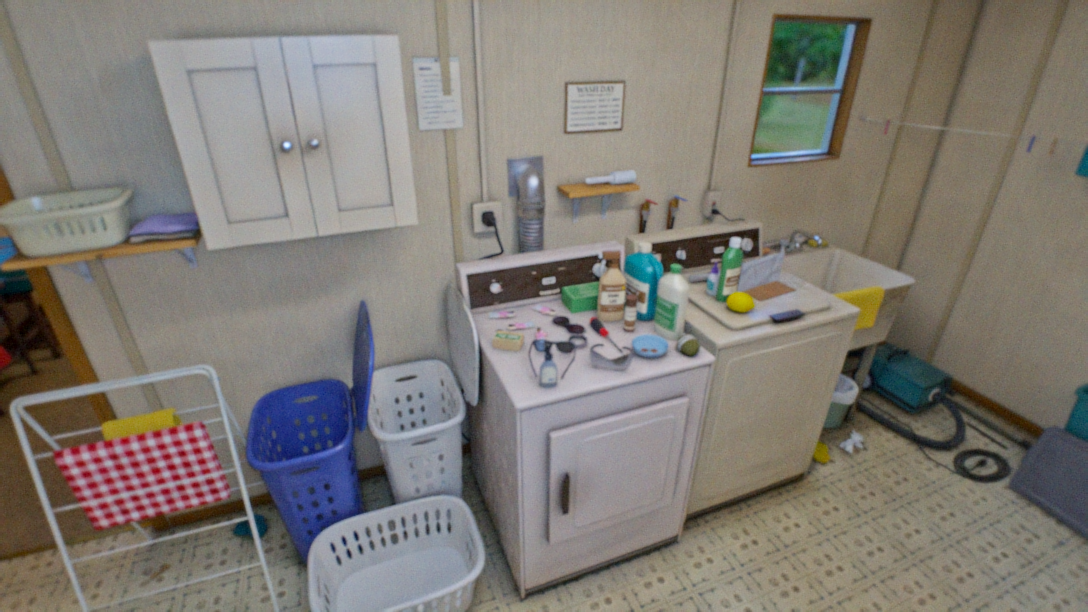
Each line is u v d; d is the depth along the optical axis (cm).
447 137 189.9
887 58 248.3
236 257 182.0
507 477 175.0
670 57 208.0
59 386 308.3
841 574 198.4
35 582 193.4
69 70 143.1
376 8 164.6
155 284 176.0
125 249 147.5
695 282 215.5
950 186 286.8
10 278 303.4
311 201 162.2
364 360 180.2
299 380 211.0
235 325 192.1
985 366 285.1
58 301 166.1
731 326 184.1
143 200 164.0
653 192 233.3
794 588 193.7
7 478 241.1
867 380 299.0
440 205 200.7
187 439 161.0
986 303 279.5
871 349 258.7
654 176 229.8
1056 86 233.6
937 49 257.5
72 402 294.5
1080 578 192.8
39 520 219.7
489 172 202.0
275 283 190.8
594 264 209.4
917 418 280.6
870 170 277.4
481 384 189.4
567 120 203.4
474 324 180.3
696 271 245.5
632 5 193.5
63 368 325.7
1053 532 212.3
